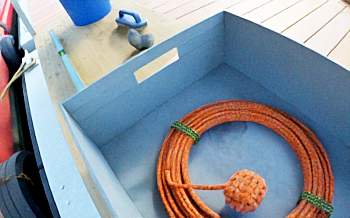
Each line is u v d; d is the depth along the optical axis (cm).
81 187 69.2
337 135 37.4
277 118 40.7
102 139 46.2
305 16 116.2
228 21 46.9
